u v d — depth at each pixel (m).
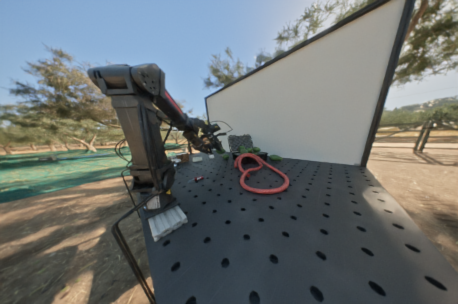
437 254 0.150
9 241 0.910
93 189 1.844
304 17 3.066
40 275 0.661
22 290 0.597
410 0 0.352
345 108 0.523
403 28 0.372
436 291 0.116
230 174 0.501
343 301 0.113
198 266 0.149
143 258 0.731
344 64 0.490
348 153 0.556
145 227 0.220
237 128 1.047
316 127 0.620
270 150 0.861
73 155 7.274
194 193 0.346
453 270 0.133
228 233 0.198
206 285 0.130
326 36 0.506
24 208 1.381
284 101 0.700
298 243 0.174
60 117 4.622
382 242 0.169
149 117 0.223
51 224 1.082
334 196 0.294
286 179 0.388
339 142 0.569
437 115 16.050
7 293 0.587
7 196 1.727
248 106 0.898
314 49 0.545
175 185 0.411
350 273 0.134
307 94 0.610
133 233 0.931
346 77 0.496
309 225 0.206
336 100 0.537
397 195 1.282
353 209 0.243
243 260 0.154
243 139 0.856
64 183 2.177
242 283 0.130
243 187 0.358
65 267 0.698
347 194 0.301
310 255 0.156
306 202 0.275
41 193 1.769
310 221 0.216
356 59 0.464
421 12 1.798
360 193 0.302
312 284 0.126
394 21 0.387
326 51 0.518
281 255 0.158
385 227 0.195
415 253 0.152
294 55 0.605
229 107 1.049
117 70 0.179
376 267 0.139
